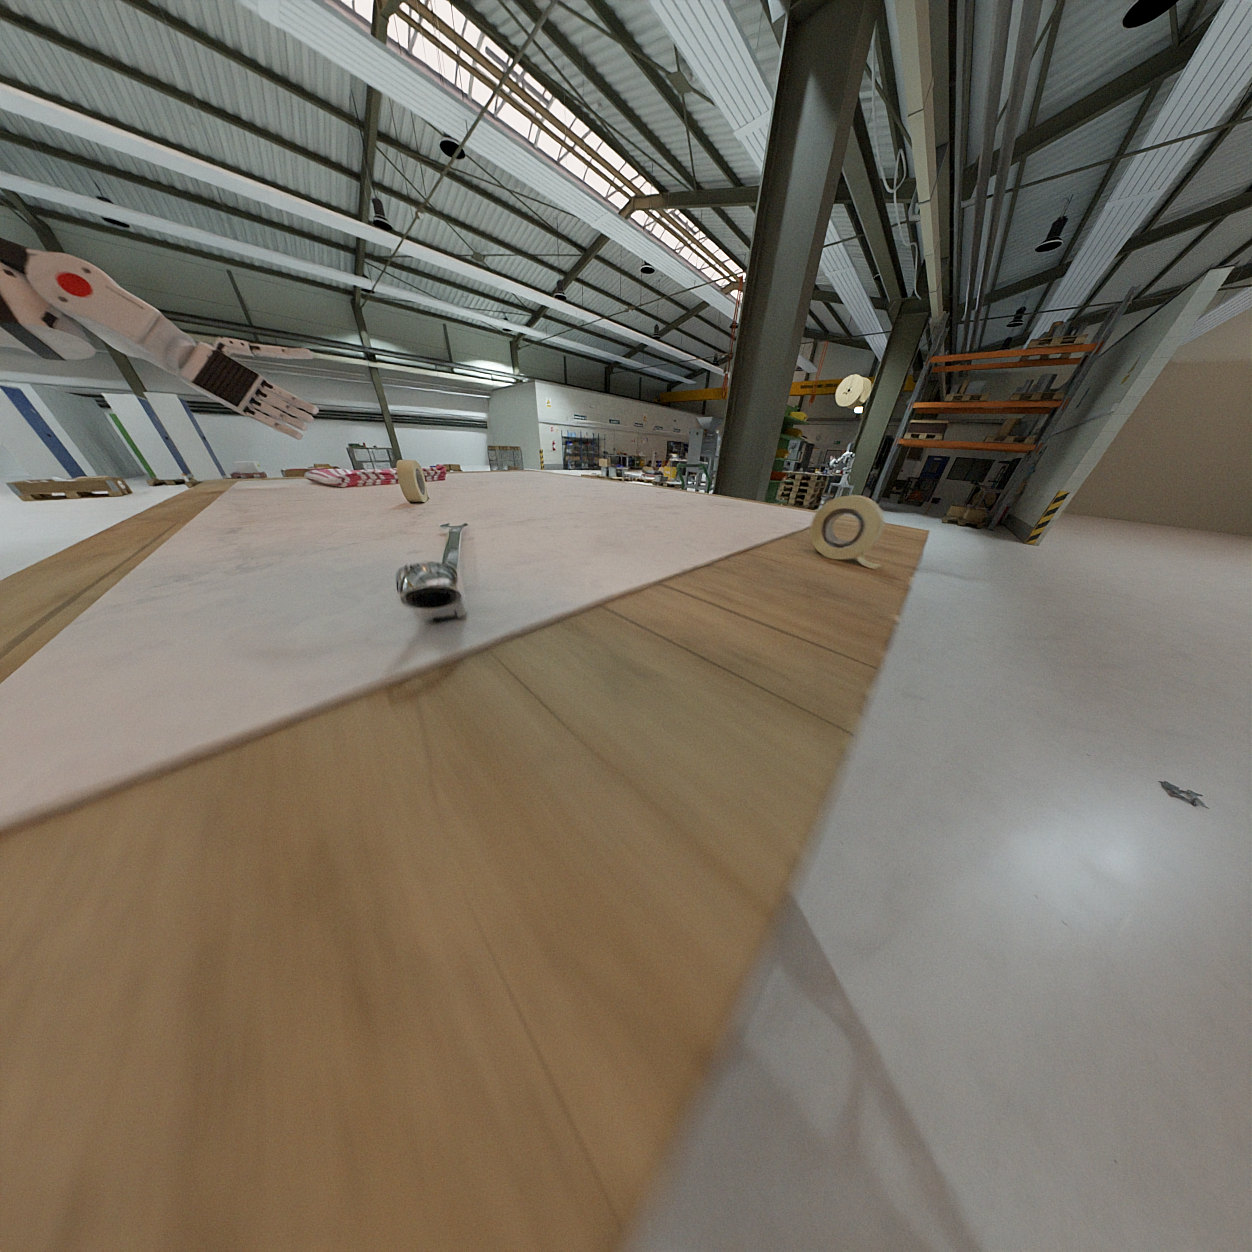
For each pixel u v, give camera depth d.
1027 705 1.581
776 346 3.244
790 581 0.218
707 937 0.054
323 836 0.064
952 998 0.665
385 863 0.061
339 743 0.084
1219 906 0.819
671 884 0.061
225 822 0.065
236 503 0.386
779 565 0.250
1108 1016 0.639
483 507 0.403
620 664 0.124
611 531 0.309
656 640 0.141
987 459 14.140
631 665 0.124
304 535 0.260
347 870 0.059
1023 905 0.820
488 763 0.082
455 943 0.051
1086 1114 0.531
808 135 2.502
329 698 0.095
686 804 0.075
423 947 0.050
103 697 0.090
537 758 0.085
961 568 3.922
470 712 0.098
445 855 0.063
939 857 0.928
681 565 0.226
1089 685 1.765
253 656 0.111
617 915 0.056
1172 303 4.408
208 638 0.120
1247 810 1.083
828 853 0.934
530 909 0.056
